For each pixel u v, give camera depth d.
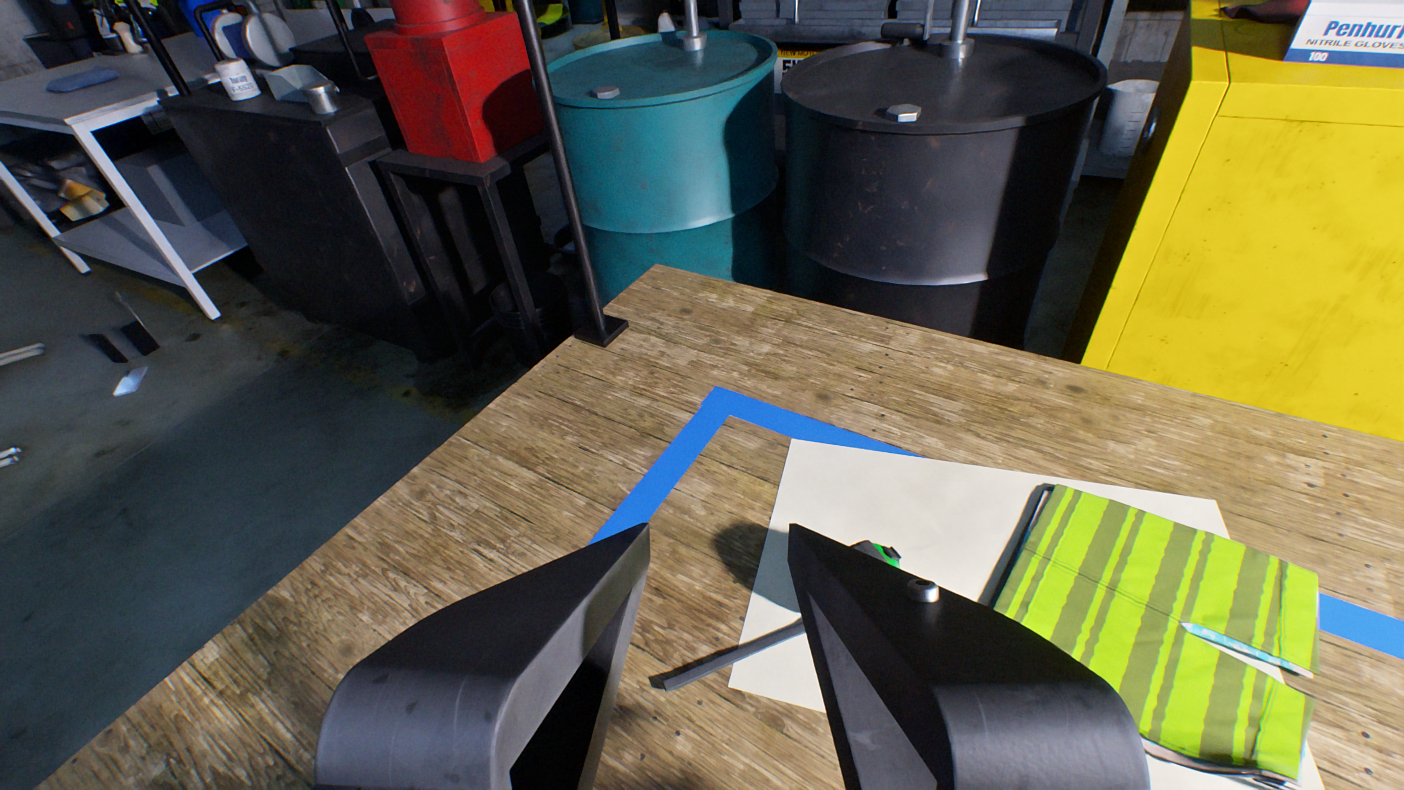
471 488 0.732
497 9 6.791
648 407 0.806
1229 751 0.444
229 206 2.391
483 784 0.065
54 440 2.293
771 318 0.927
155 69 2.769
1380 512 0.590
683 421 0.780
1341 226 0.792
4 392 2.569
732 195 1.455
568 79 1.494
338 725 0.066
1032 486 0.652
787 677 0.531
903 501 0.655
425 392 2.283
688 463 0.726
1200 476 0.641
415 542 0.680
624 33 3.750
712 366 0.856
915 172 1.059
